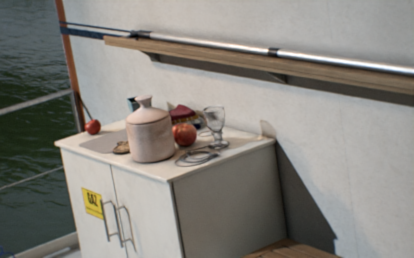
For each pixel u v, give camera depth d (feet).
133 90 14.757
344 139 11.278
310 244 12.341
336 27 10.864
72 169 13.511
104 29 14.932
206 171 11.821
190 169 11.691
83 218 13.667
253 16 11.975
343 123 11.215
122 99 15.097
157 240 12.157
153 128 11.982
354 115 11.031
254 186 12.248
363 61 10.406
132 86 14.748
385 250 11.249
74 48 15.876
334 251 11.997
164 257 12.136
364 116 10.905
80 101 16.227
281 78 11.756
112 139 13.278
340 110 11.196
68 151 13.453
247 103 12.568
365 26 10.503
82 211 13.630
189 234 11.815
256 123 12.534
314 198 12.019
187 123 13.108
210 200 11.913
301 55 11.145
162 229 11.980
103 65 15.273
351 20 10.647
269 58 11.567
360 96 10.867
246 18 12.096
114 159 12.486
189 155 12.160
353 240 11.652
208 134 12.866
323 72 10.451
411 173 10.570
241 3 12.092
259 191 12.301
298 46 11.465
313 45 11.251
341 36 10.841
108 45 14.977
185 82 13.573
